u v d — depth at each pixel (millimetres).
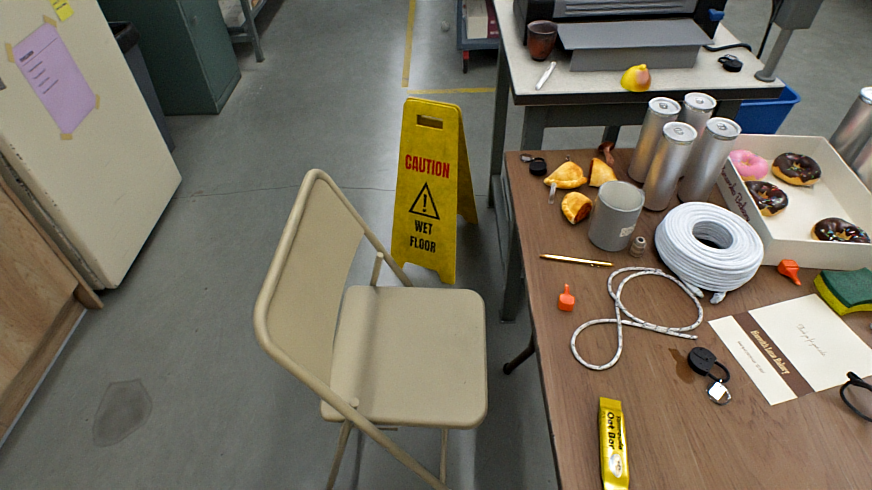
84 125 1625
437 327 1112
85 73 1632
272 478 1328
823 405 641
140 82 2189
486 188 2168
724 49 1106
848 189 887
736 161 956
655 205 906
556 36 1072
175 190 2178
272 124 2630
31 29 1419
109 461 1379
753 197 882
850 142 923
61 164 1525
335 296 964
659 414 641
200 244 1992
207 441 1408
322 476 1326
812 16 904
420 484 1300
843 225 822
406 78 2940
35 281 1483
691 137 816
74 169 1578
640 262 830
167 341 1660
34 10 1430
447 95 2773
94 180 1669
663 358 699
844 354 690
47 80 1472
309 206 960
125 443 1414
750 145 993
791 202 915
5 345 1379
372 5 3830
